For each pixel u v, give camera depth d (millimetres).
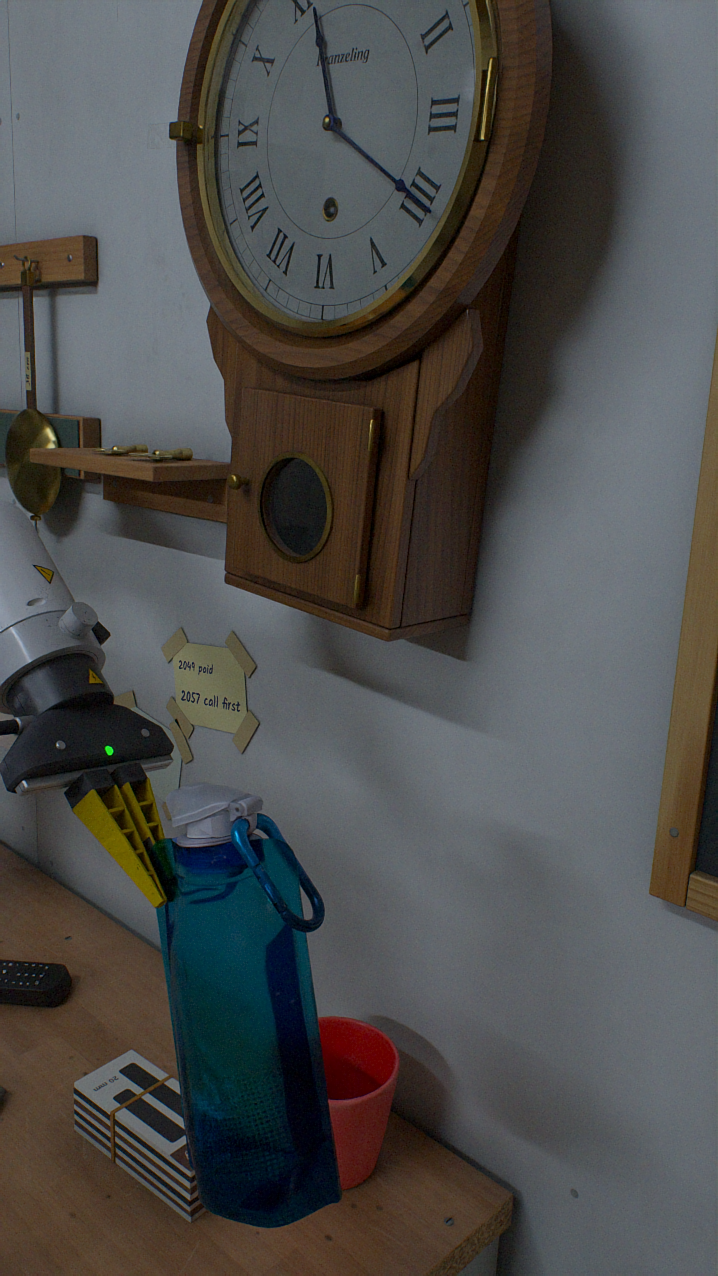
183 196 762
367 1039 855
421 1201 795
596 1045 743
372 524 696
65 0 1014
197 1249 742
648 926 698
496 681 759
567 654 712
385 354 649
